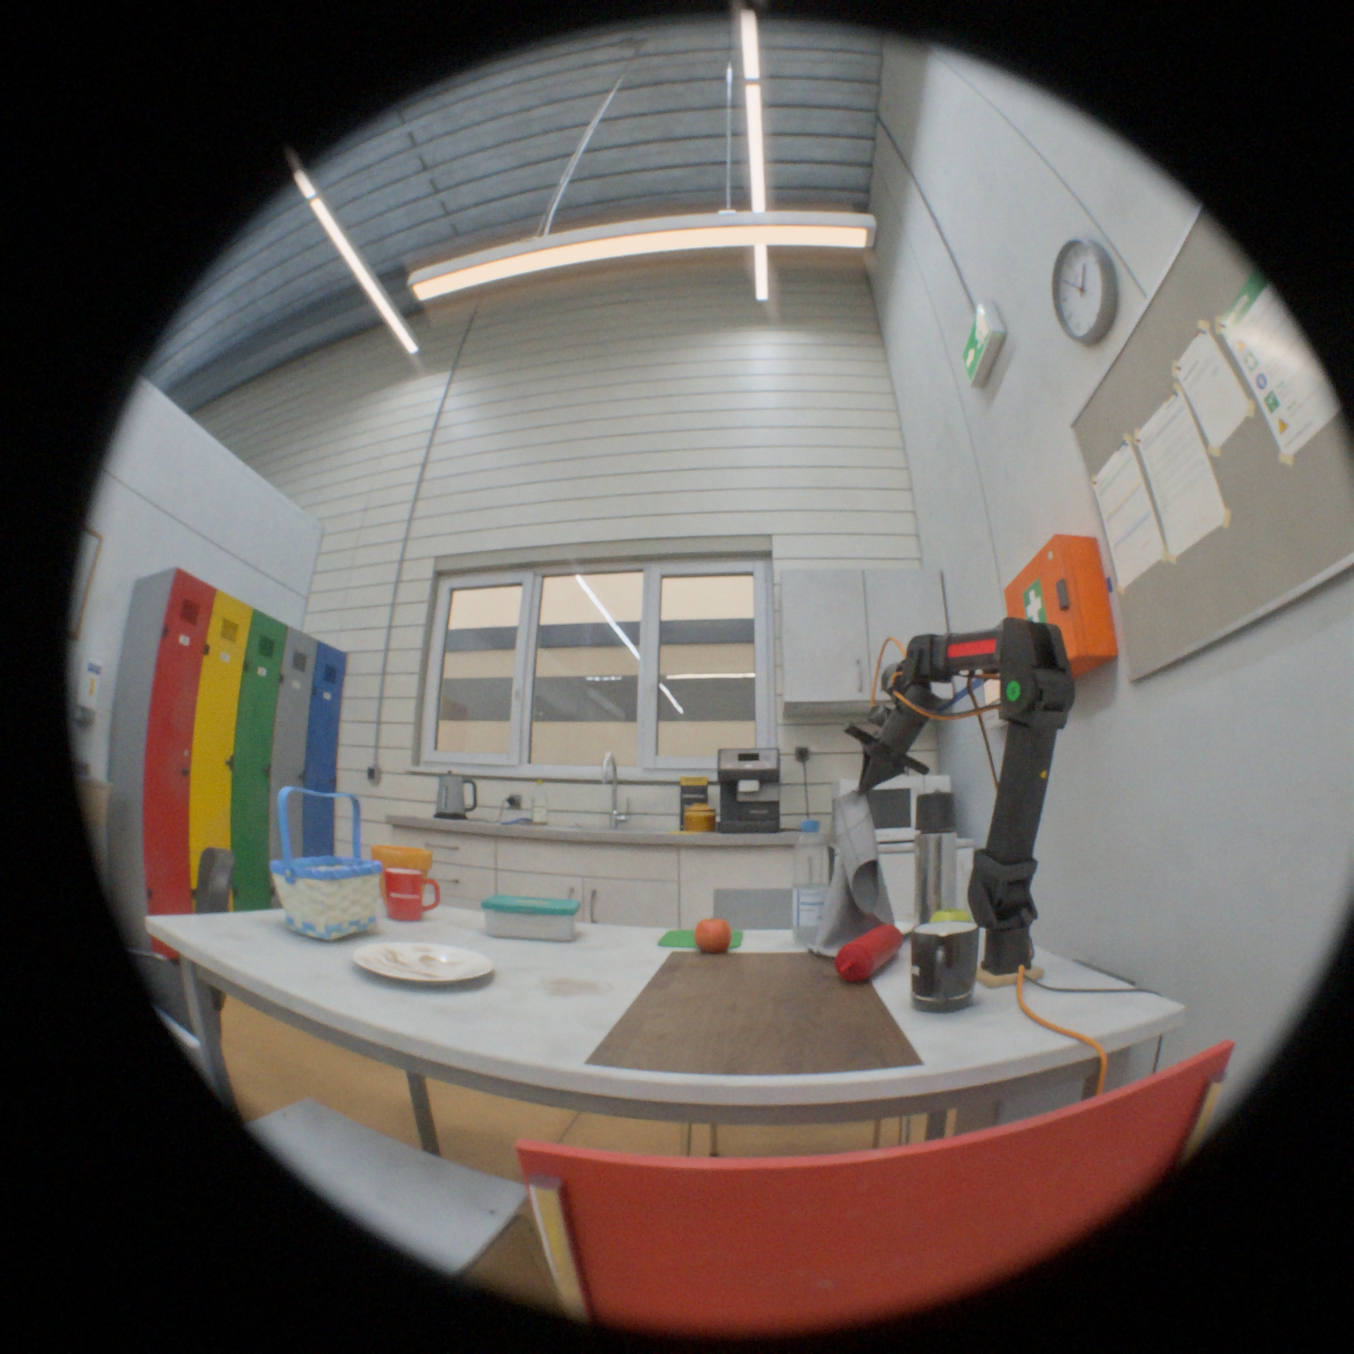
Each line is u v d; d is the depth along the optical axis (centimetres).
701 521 321.7
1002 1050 41.7
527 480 336.1
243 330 337.7
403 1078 140.1
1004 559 193.7
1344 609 48.1
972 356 185.1
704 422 337.6
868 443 328.4
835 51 186.6
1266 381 55.0
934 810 97.2
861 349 346.8
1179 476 87.6
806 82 213.9
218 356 355.5
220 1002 60.3
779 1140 129.9
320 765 285.2
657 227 110.2
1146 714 108.9
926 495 290.7
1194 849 86.6
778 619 306.1
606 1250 19.4
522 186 290.8
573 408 347.2
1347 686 48.1
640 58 192.8
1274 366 51.8
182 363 339.2
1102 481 119.3
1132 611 112.2
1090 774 134.7
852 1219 19.6
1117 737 121.7
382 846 112.4
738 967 82.3
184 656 179.5
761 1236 19.6
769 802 252.1
